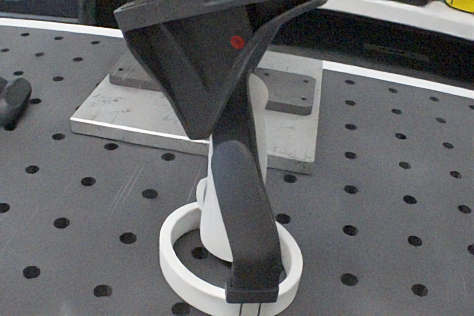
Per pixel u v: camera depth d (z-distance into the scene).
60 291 0.323
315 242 0.389
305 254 0.378
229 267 0.360
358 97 0.589
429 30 1.165
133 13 0.241
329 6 1.173
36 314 0.305
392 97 0.600
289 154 0.452
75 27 0.688
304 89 0.533
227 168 0.292
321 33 1.564
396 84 0.631
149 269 0.350
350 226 0.410
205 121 0.288
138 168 0.440
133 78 0.516
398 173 0.474
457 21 1.133
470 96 0.640
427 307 0.343
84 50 0.621
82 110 0.477
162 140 0.461
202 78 0.269
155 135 0.460
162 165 0.447
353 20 1.704
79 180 0.419
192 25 0.254
